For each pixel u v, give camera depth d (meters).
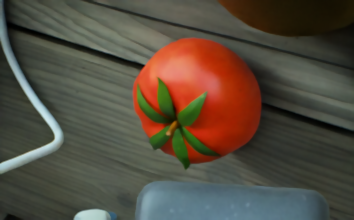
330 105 0.378
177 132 0.376
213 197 0.103
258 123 0.380
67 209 0.513
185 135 0.372
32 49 0.450
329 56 0.364
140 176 0.465
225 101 0.358
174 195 0.103
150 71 0.369
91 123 0.460
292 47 0.370
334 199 0.406
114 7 0.407
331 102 0.377
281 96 0.388
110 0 0.406
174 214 0.103
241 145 0.376
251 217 0.103
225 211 0.103
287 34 0.324
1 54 0.464
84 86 0.446
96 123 0.458
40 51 0.448
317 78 0.373
